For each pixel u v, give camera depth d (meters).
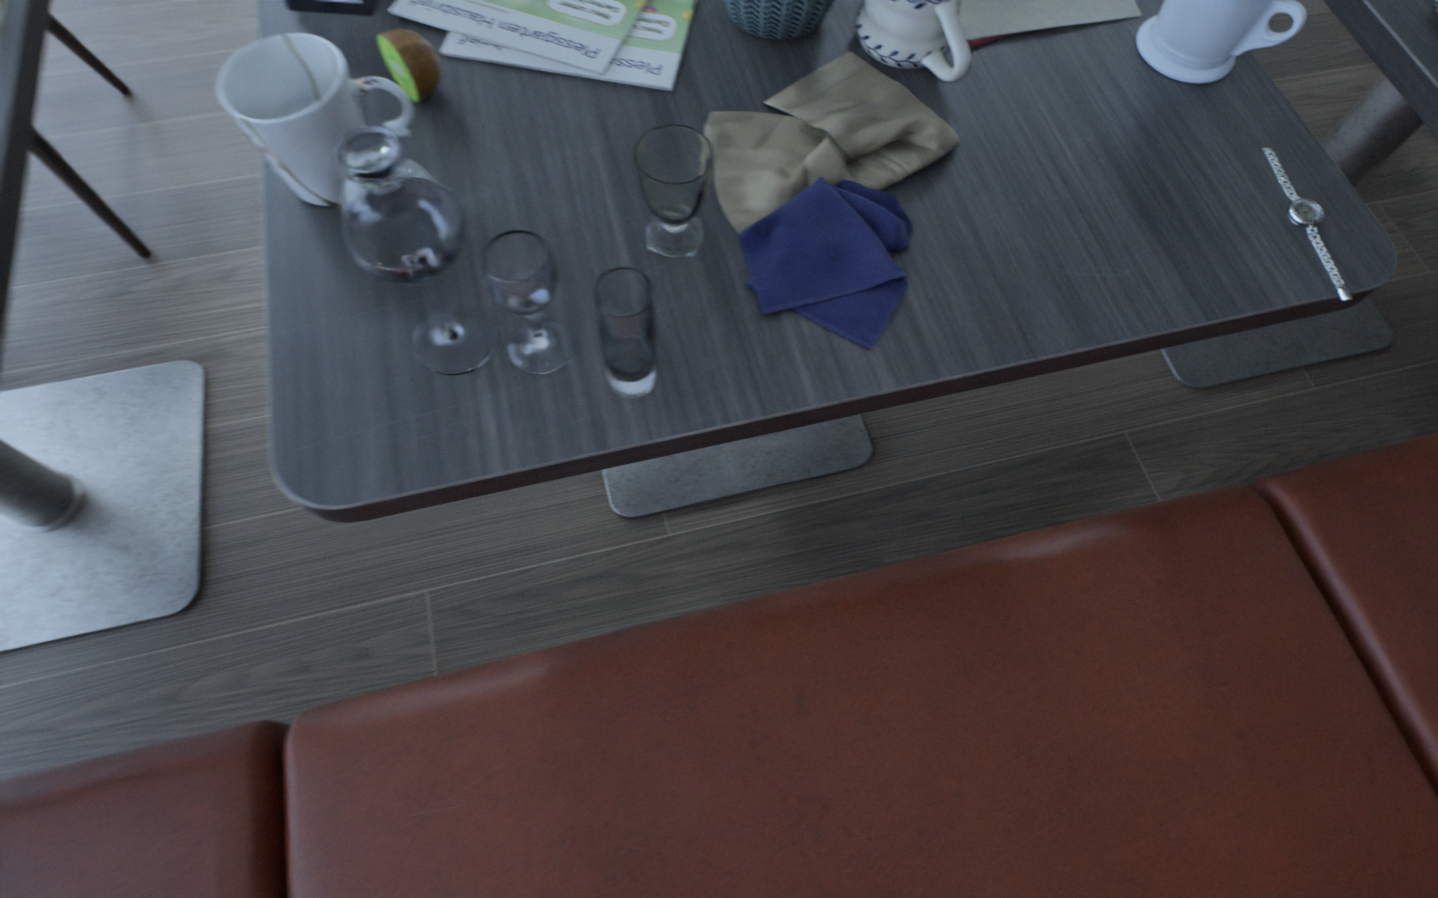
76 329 1.447
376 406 0.576
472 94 0.708
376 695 0.799
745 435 0.603
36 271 1.495
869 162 0.682
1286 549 0.885
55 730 1.165
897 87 0.728
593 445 0.570
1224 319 0.640
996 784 0.766
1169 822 0.759
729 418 0.584
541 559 1.304
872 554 1.331
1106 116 0.729
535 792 0.746
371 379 0.585
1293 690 0.817
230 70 0.581
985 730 0.786
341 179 0.625
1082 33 0.775
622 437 0.574
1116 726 0.793
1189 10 0.708
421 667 1.224
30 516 1.235
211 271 1.511
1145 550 0.875
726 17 0.764
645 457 0.593
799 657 0.810
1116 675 0.814
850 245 0.637
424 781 0.747
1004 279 0.647
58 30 1.498
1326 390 1.504
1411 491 0.919
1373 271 0.666
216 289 1.495
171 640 1.225
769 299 0.622
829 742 0.775
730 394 0.592
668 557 1.314
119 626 1.223
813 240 0.636
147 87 1.700
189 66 1.731
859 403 0.604
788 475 1.373
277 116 0.631
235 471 1.345
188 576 1.257
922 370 0.608
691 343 0.609
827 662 0.809
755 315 0.623
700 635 0.819
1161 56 0.752
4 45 0.710
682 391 0.592
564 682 0.791
